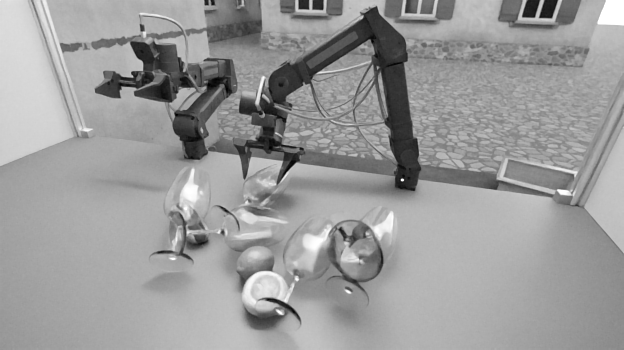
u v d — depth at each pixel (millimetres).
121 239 658
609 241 698
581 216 780
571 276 603
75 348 454
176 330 482
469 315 521
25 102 960
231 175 910
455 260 632
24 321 488
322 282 573
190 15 2600
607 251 669
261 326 492
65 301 522
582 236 711
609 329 505
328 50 704
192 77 881
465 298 551
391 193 849
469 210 789
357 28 683
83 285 552
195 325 491
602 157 755
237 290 552
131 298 531
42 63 991
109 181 861
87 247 635
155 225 702
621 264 636
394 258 632
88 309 510
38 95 993
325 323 500
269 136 743
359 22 678
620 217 687
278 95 738
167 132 2513
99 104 1891
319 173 936
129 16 2018
